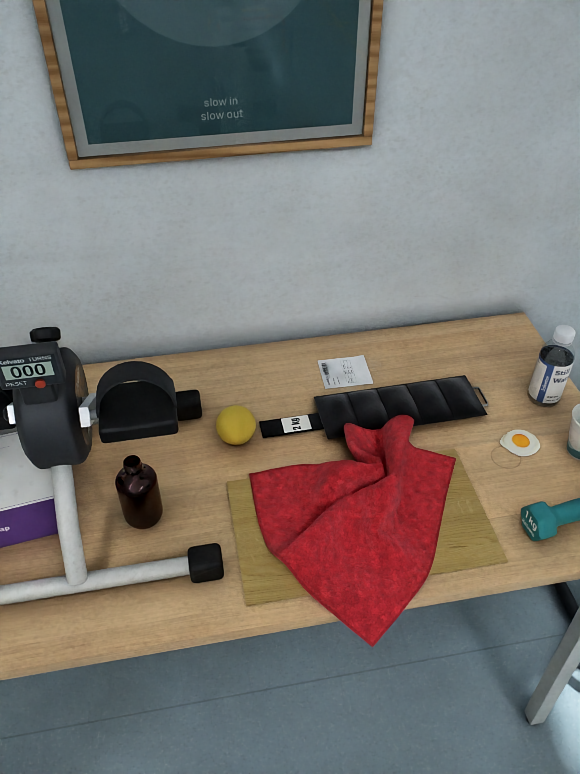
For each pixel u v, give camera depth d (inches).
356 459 47.44
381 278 56.62
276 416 52.02
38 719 64.82
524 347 57.69
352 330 59.74
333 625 71.51
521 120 49.60
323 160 48.87
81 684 67.16
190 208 49.45
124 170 46.74
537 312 62.29
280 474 47.67
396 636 70.67
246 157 47.69
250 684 67.17
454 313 60.57
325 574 42.08
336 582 41.77
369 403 51.46
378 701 66.03
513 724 64.54
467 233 55.22
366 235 53.63
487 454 49.38
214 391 53.92
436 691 66.71
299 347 57.66
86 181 46.77
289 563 41.83
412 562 42.57
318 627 71.36
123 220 49.13
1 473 43.75
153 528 44.89
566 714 65.19
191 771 61.66
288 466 48.19
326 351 57.30
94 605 41.02
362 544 43.31
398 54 44.94
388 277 56.69
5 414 39.91
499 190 53.12
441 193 52.37
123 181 47.24
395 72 45.68
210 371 55.56
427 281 57.69
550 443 50.13
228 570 42.70
